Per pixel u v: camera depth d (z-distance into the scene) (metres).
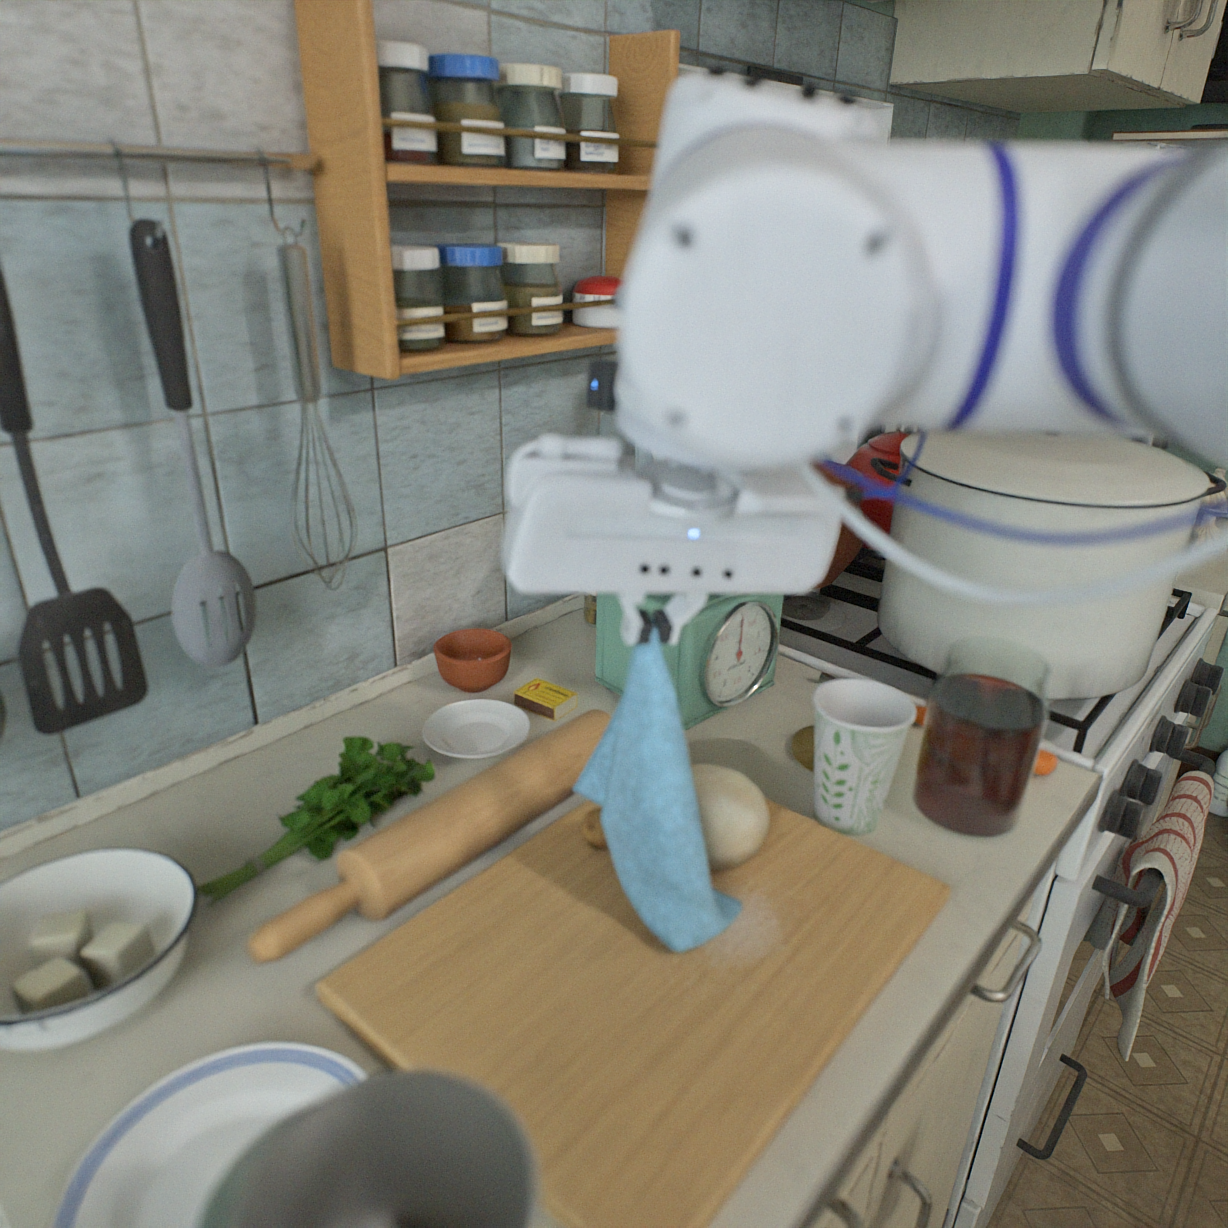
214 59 0.641
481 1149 0.327
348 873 0.629
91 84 0.591
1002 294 0.296
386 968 0.584
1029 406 0.322
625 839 0.621
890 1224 0.837
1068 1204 1.330
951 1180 1.070
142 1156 0.473
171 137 0.635
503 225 0.872
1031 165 0.302
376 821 0.743
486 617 1.013
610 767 0.644
